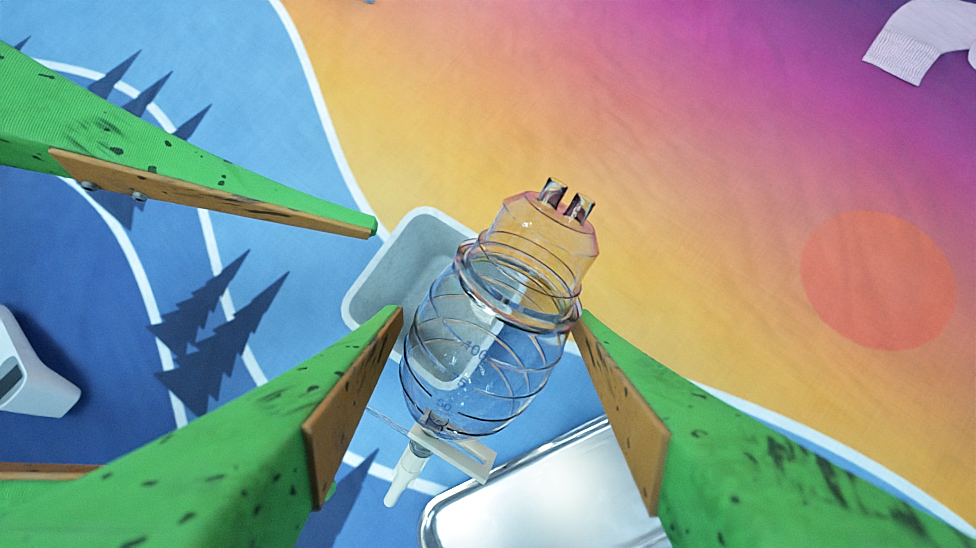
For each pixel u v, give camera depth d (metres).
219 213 0.430
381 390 0.379
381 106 0.447
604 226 0.401
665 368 0.074
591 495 0.348
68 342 0.409
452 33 0.462
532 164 0.421
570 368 0.373
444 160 0.428
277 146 0.444
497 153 0.426
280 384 0.065
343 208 0.102
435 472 0.361
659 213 0.401
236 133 0.451
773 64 0.429
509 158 0.424
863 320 0.367
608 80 0.437
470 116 0.437
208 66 0.473
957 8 0.424
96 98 0.084
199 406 0.386
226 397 0.387
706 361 0.367
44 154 0.082
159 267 0.421
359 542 0.352
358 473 0.364
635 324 0.378
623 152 0.417
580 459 0.355
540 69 0.445
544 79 0.442
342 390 0.066
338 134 0.442
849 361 0.360
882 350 0.360
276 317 0.401
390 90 0.451
